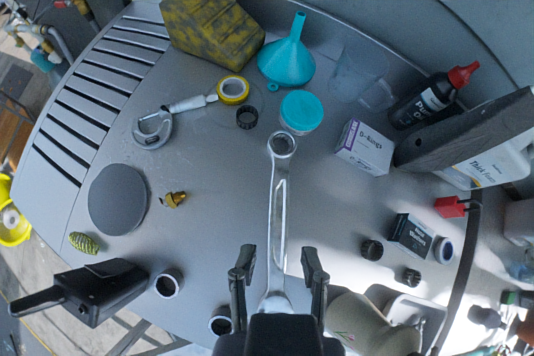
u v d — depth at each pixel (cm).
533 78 12.7
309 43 30.9
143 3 29.2
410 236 25.6
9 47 87.0
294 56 26.2
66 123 22.8
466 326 27.7
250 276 12.9
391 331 13.9
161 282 21.3
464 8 13.4
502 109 11.1
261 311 6.2
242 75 28.8
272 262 23.7
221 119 27.0
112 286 14.6
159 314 21.0
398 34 23.4
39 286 72.7
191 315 21.8
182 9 19.9
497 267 32.0
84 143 23.1
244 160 26.6
